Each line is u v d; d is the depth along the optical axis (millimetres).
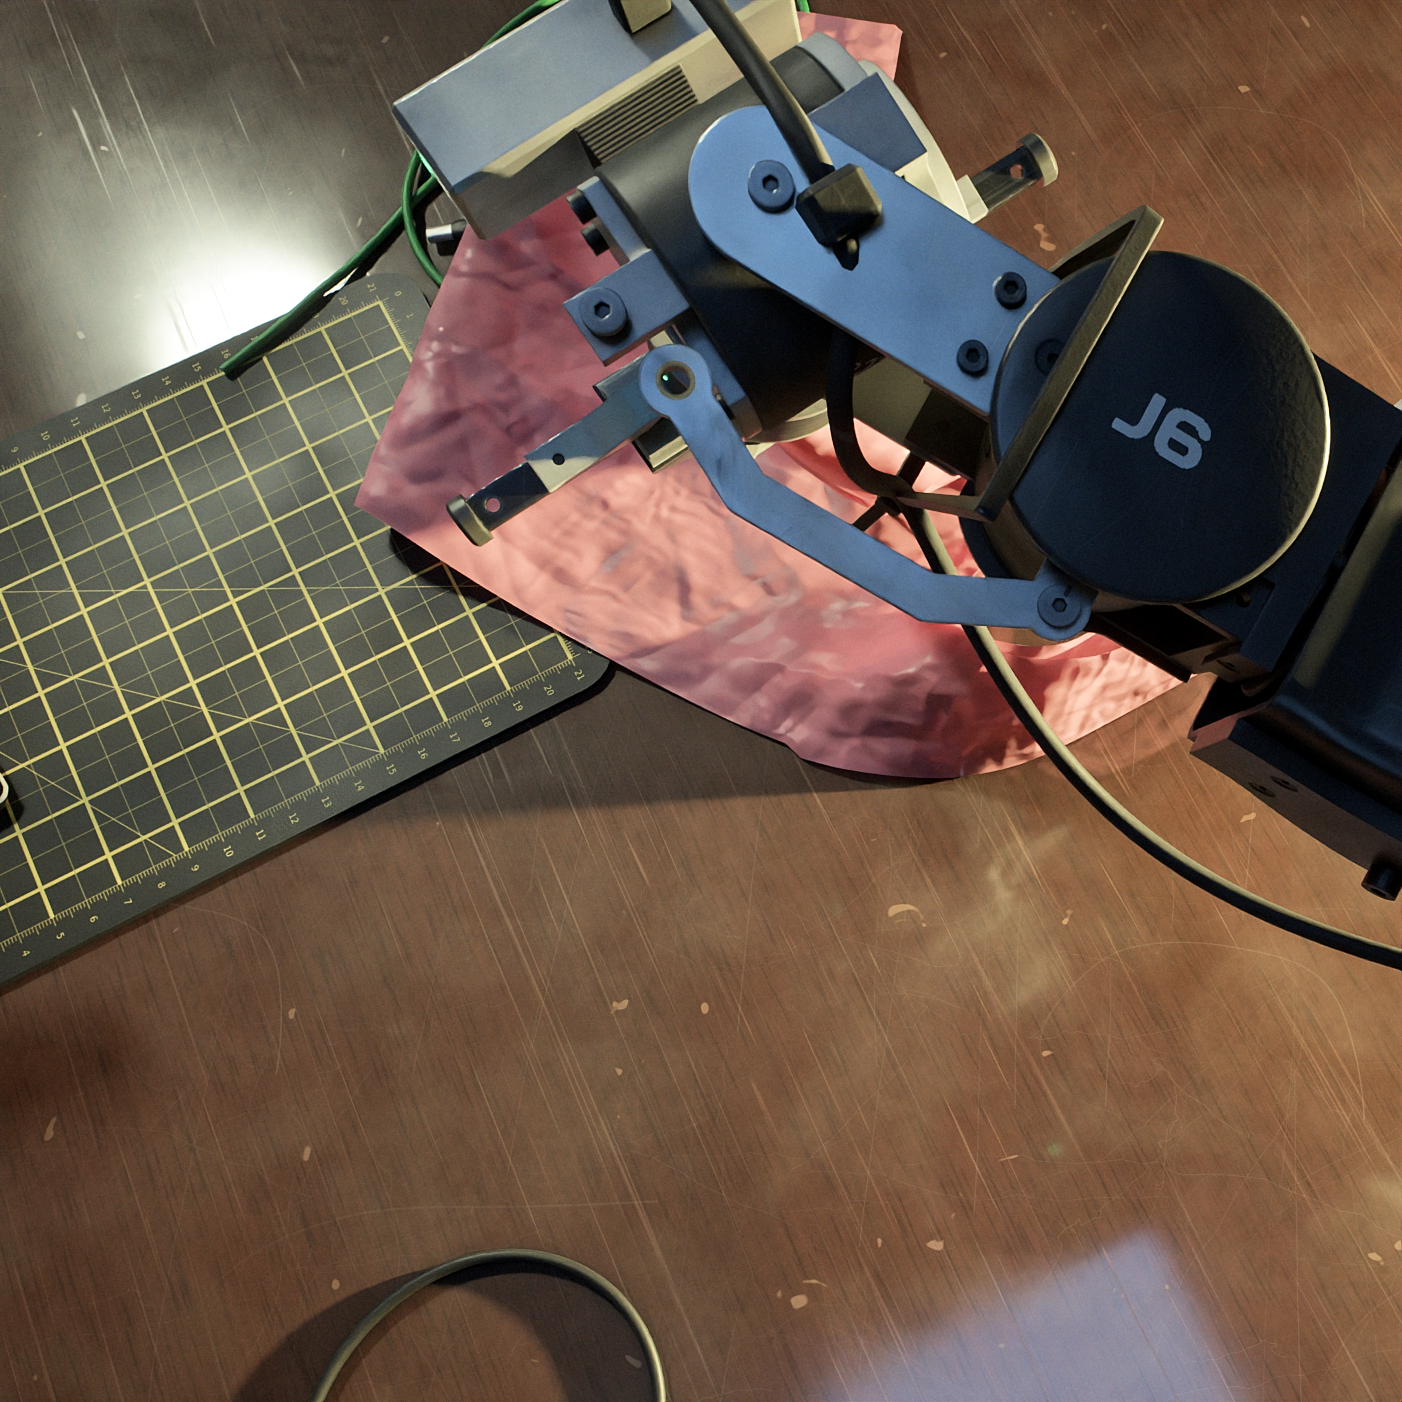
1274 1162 569
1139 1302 554
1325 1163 568
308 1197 569
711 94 393
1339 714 323
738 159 291
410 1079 582
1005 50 729
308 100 724
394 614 638
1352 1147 570
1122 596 308
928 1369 548
